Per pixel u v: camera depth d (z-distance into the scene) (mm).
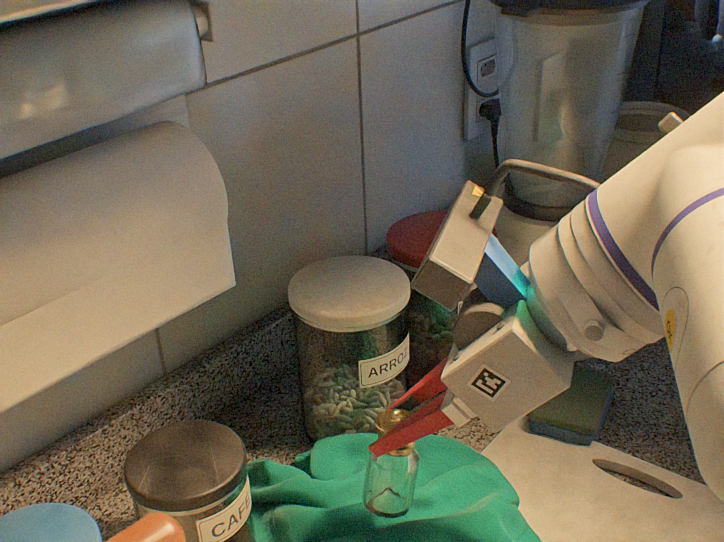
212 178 656
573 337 527
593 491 759
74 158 614
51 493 747
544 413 821
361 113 954
